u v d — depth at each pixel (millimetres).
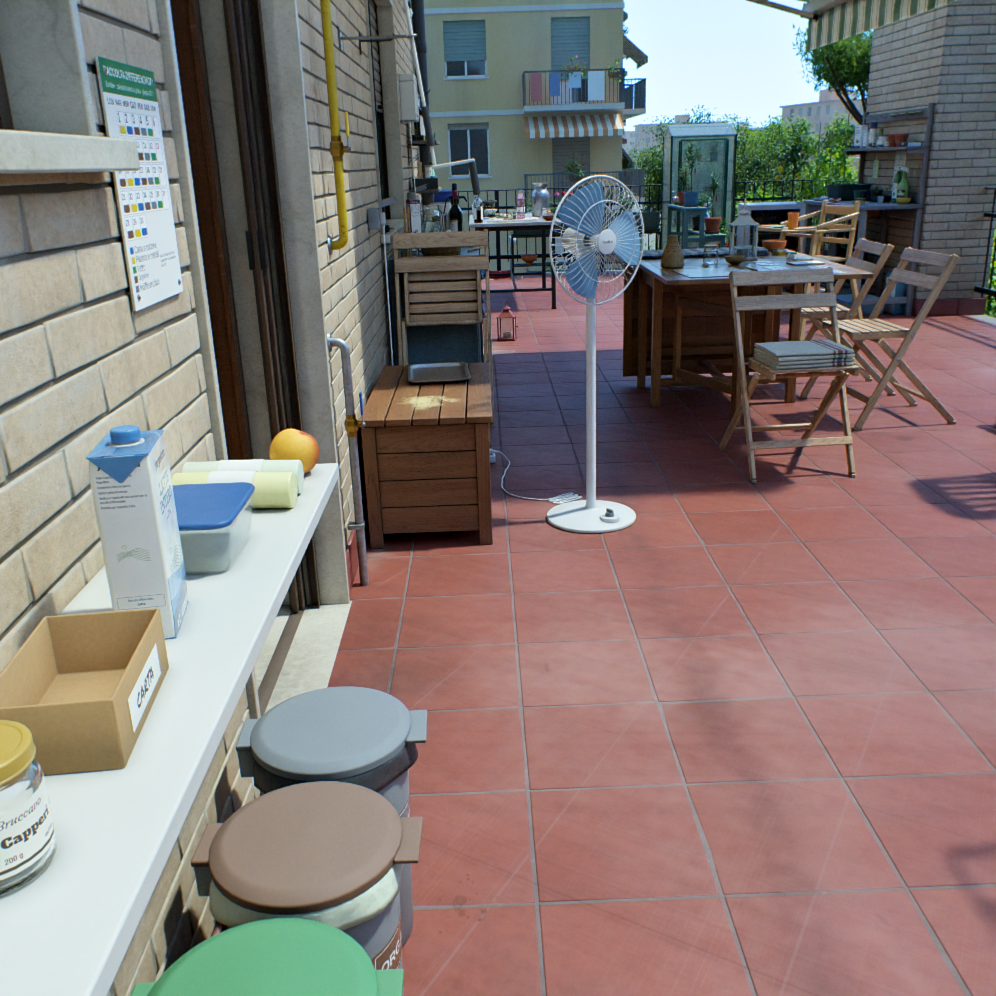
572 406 5228
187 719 802
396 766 1505
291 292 2642
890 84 7989
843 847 1844
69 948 568
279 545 1168
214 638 940
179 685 855
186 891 1391
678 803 1986
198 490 1170
